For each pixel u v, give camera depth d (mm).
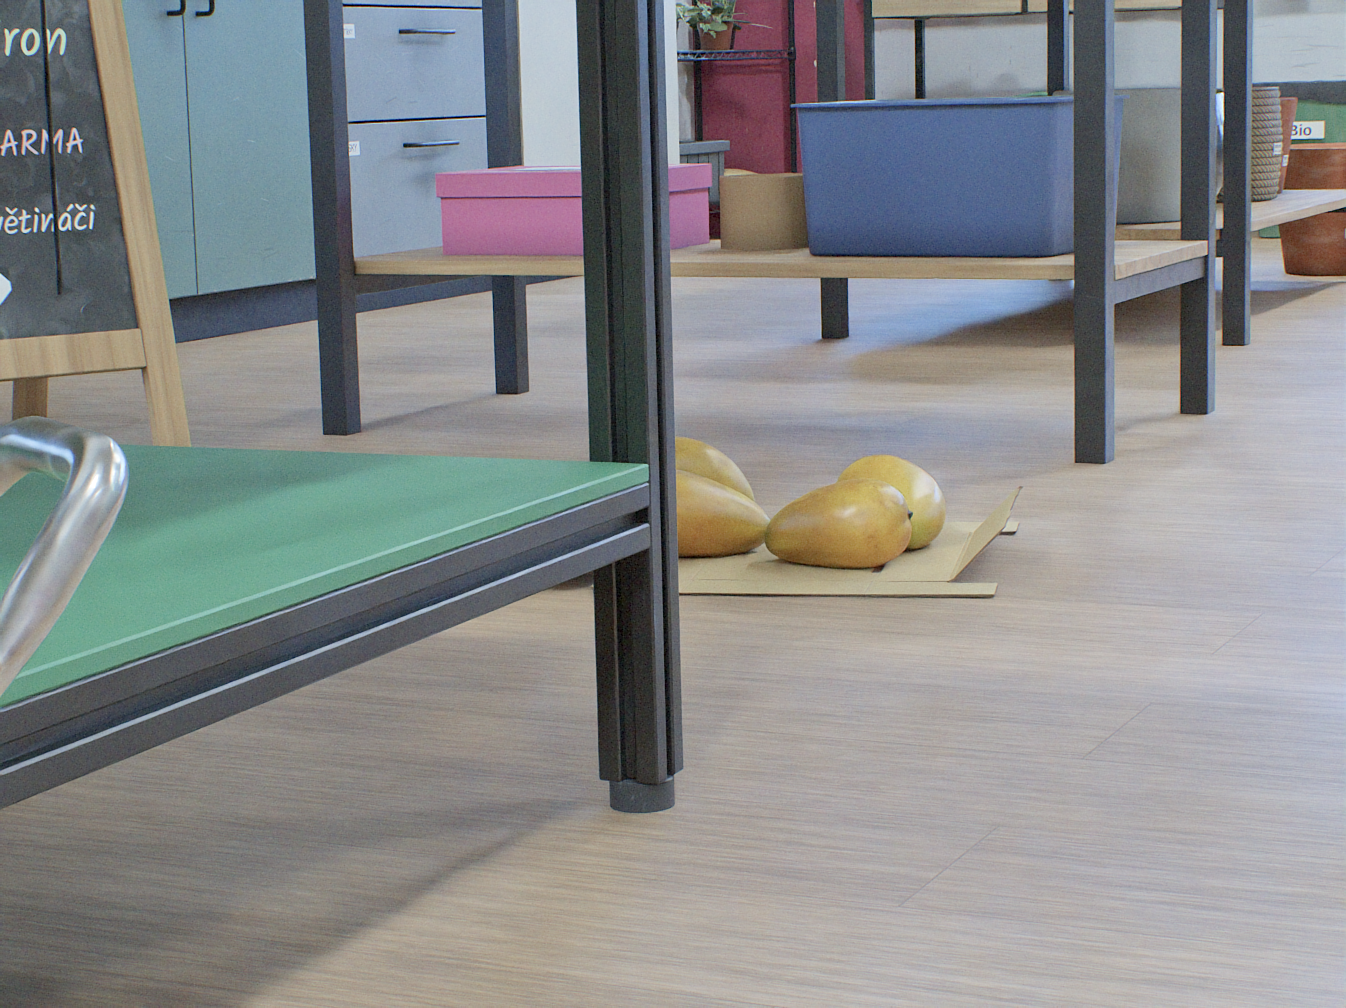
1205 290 3750
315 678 1393
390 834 1768
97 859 1729
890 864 1672
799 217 3786
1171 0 7289
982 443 3544
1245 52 4601
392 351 4973
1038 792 1830
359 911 1605
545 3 6422
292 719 2097
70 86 3480
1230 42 4609
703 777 1892
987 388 4154
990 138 3473
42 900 1644
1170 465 3306
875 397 4076
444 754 1975
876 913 1576
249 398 4278
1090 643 2298
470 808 1827
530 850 1723
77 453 592
